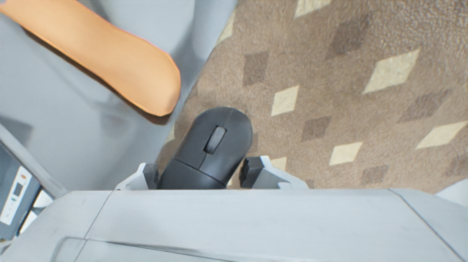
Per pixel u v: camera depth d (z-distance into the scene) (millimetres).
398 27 91
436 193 138
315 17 97
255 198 60
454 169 126
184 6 133
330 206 52
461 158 121
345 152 135
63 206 80
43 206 707
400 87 100
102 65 160
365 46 97
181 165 99
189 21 136
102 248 62
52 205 80
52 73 176
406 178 135
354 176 142
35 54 171
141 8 139
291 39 106
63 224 72
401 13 89
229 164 92
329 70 110
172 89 156
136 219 65
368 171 138
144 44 137
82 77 171
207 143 98
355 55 101
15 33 167
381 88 104
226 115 92
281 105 131
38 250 63
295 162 147
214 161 91
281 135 141
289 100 128
